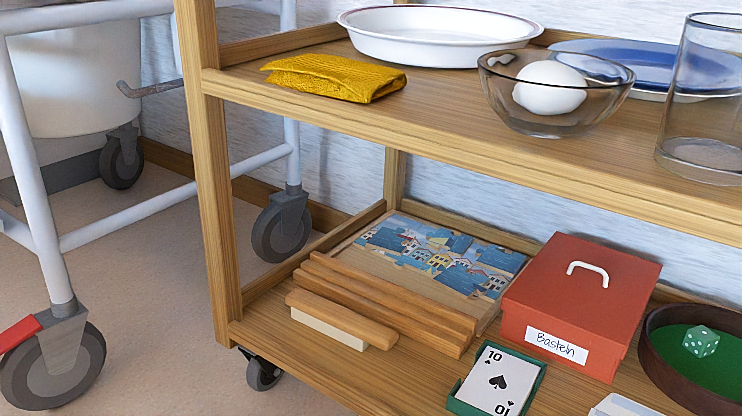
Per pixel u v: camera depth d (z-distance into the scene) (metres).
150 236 1.100
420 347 0.657
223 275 0.638
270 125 1.122
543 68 0.421
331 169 1.069
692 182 0.358
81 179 1.288
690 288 0.760
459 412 0.567
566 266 0.709
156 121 1.350
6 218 0.690
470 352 0.653
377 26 0.716
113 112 0.821
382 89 0.491
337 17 0.640
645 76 0.544
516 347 0.663
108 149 1.198
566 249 0.746
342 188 1.071
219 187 0.591
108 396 0.743
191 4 0.498
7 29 0.537
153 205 0.743
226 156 0.586
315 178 1.104
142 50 1.277
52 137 0.791
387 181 0.926
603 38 0.670
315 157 1.082
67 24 0.582
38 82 0.742
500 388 0.584
